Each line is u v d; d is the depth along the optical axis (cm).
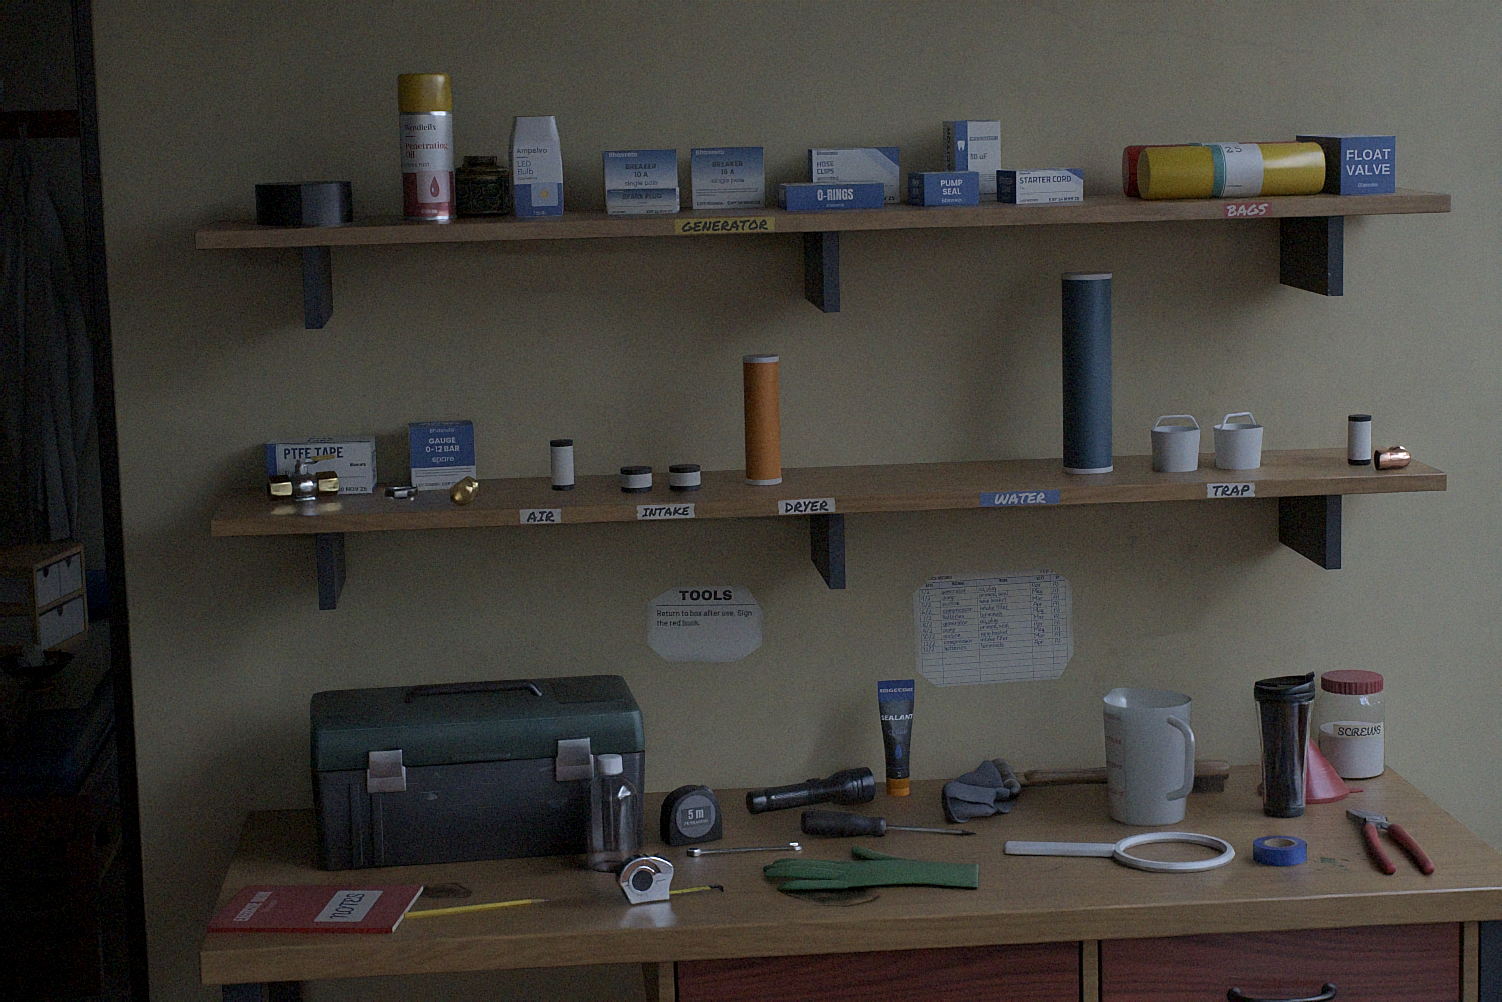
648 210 343.7
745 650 368.7
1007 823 350.5
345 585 363.0
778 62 357.9
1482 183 368.0
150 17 350.4
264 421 359.0
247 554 361.4
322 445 351.1
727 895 322.9
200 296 356.0
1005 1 359.2
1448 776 379.7
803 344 363.5
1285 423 370.5
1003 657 371.9
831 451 365.9
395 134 355.1
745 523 366.3
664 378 362.6
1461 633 376.9
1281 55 363.2
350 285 357.4
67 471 736.6
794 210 342.7
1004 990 318.9
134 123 352.1
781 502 339.8
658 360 362.2
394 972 309.5
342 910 318.8
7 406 729.8
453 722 336.3
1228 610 373.7
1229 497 344.6
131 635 361.6
